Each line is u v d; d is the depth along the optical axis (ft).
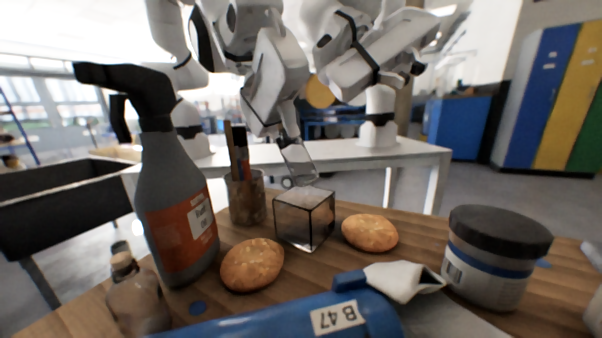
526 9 8.359
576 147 7.930
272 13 0.697
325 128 12.486
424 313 0.655
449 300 0.693
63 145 19.601
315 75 10.651
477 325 0.566
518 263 0.595
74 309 0.784
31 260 2.680
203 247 0.896
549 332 0.605
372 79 1.125
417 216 1.246
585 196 6.899
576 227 5.400
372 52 1.088
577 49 7.186
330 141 3.403
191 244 0.828
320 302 0.540
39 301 4.264
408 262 0.853
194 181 0.851
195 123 2.715
